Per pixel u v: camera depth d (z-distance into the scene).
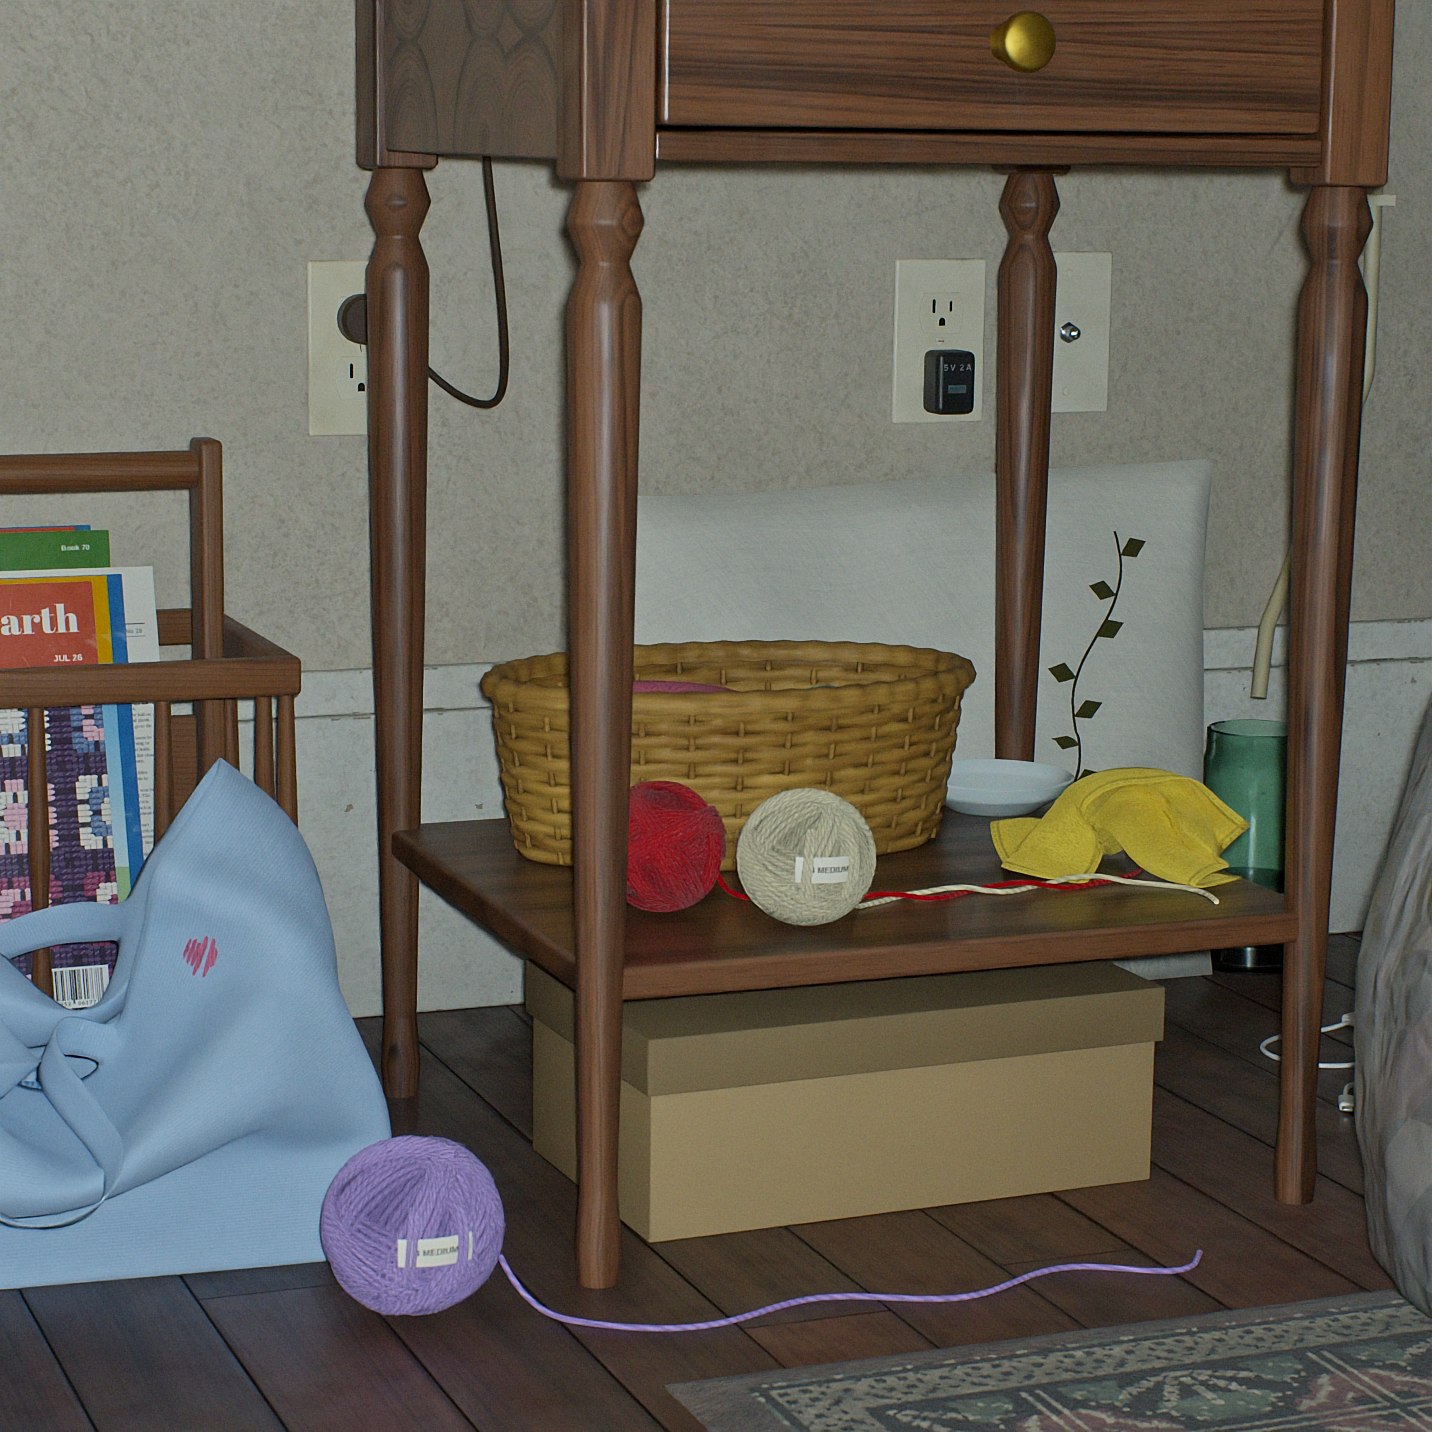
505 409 2.275
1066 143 1.749
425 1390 1.621
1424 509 2.553
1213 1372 1.641
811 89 1.690
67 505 2.178
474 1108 2.085
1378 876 2.569
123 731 2.030
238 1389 1.619
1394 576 2.553
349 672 2.253
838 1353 1.678
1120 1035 1.932
